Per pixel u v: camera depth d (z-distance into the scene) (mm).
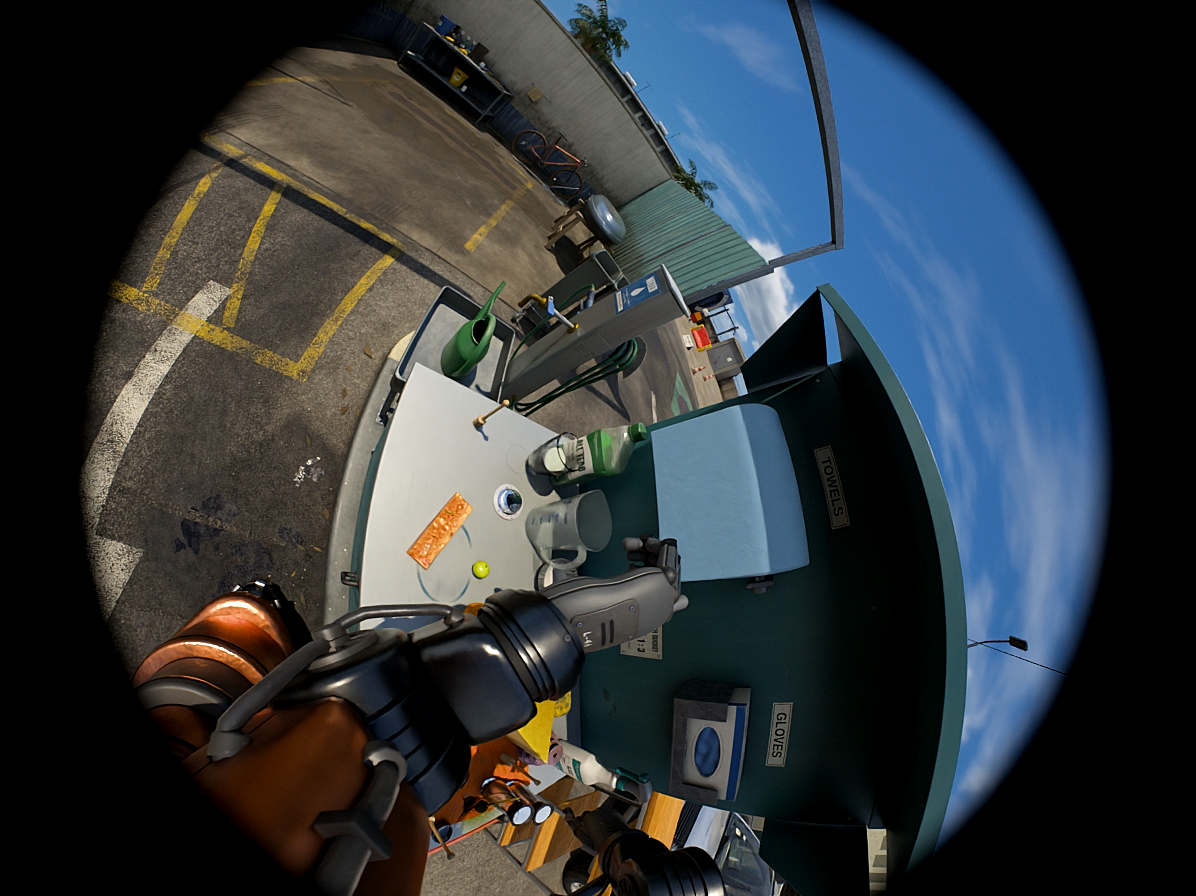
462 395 481
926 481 131
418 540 342
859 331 201
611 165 3215
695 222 2468
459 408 471
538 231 2658
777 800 166
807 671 266
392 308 1107
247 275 379
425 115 1124
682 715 299
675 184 3190
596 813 146
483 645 82
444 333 952
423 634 83
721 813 982
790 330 332
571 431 2287
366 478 687
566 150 2884
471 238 1687
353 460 787
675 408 5296
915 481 176
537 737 278
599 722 444
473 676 75
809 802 133
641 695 423
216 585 271
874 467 299
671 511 360
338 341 842
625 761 365
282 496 580
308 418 714
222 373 365
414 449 380
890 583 230
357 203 804
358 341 937
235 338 395
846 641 246
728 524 305
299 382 678
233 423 419
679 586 167
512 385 1090
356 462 797
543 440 649
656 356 5223
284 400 618
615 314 776
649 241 2916
